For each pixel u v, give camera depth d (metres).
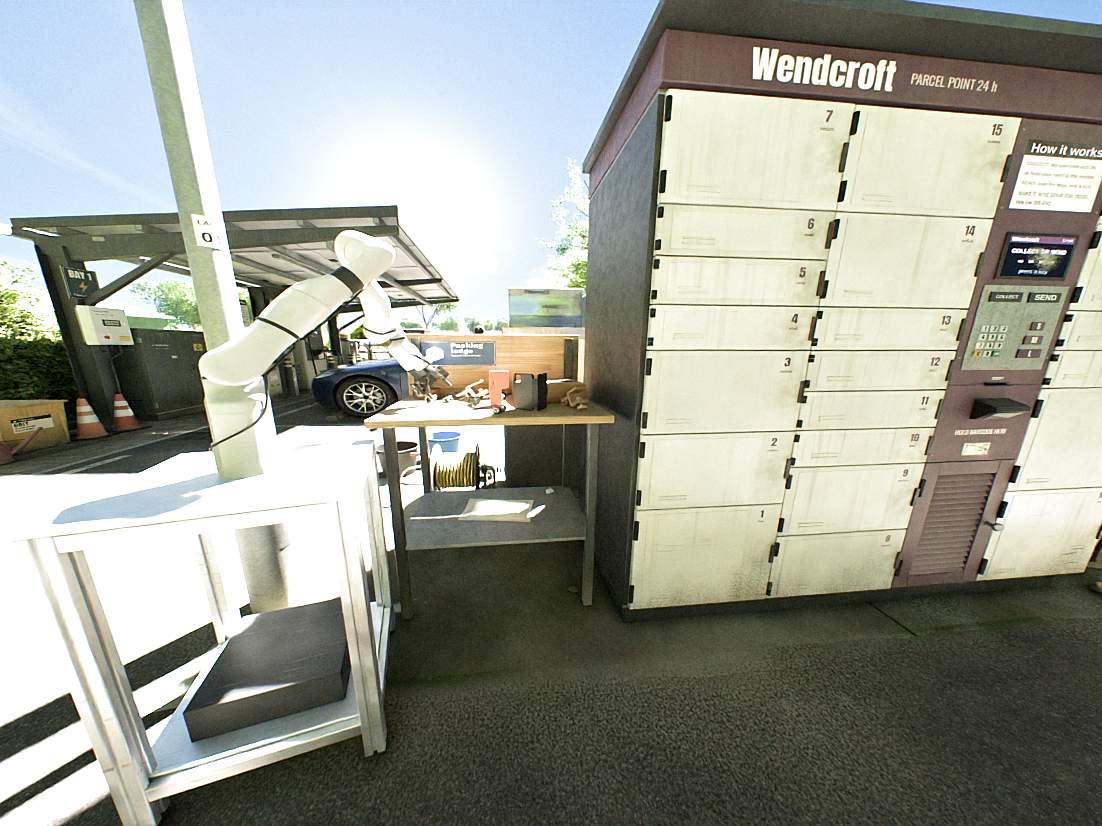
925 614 1.168
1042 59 0.798
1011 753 0.769
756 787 0.709
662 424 0.925
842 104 0.790
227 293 0.974
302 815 0.666
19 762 0.750
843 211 0.852
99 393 3.785
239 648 0.810
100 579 1.335
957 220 0.883
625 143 0.962
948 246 0.896
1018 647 1.040
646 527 0.996
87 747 0.778
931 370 0.976
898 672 0.960
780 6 0.675
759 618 1.150
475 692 0.902
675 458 0.953
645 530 0.997
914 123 0.817
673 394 0.909
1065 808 0.677
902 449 1.028
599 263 1.232
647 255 0.841
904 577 1.150
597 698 0.888
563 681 0.932
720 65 0.744
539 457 1.904
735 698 0.888
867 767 0.743
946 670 0.966
